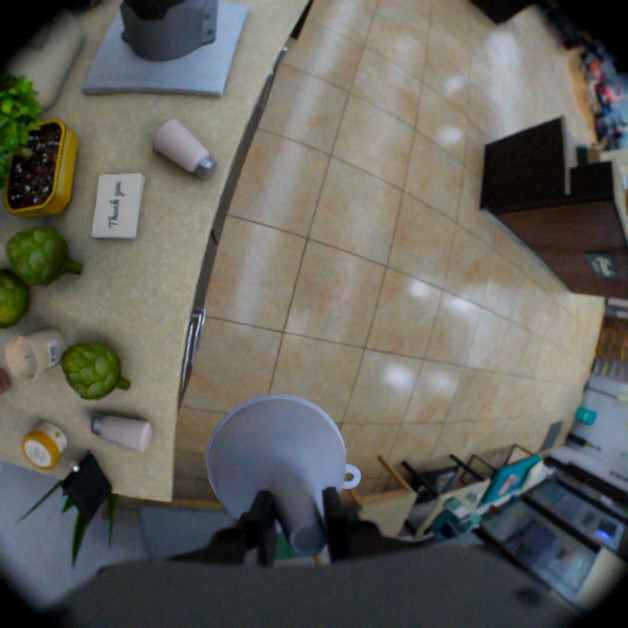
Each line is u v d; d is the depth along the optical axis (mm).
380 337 1593
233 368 1329
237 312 1287
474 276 1804
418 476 1690
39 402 316
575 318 2835
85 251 317
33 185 217
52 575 448
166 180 342
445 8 1298
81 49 214
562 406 3267
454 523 1516
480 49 1504
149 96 295
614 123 2323
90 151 284
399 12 1192
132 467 395
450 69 1433
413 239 1554
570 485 2475
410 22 1239
